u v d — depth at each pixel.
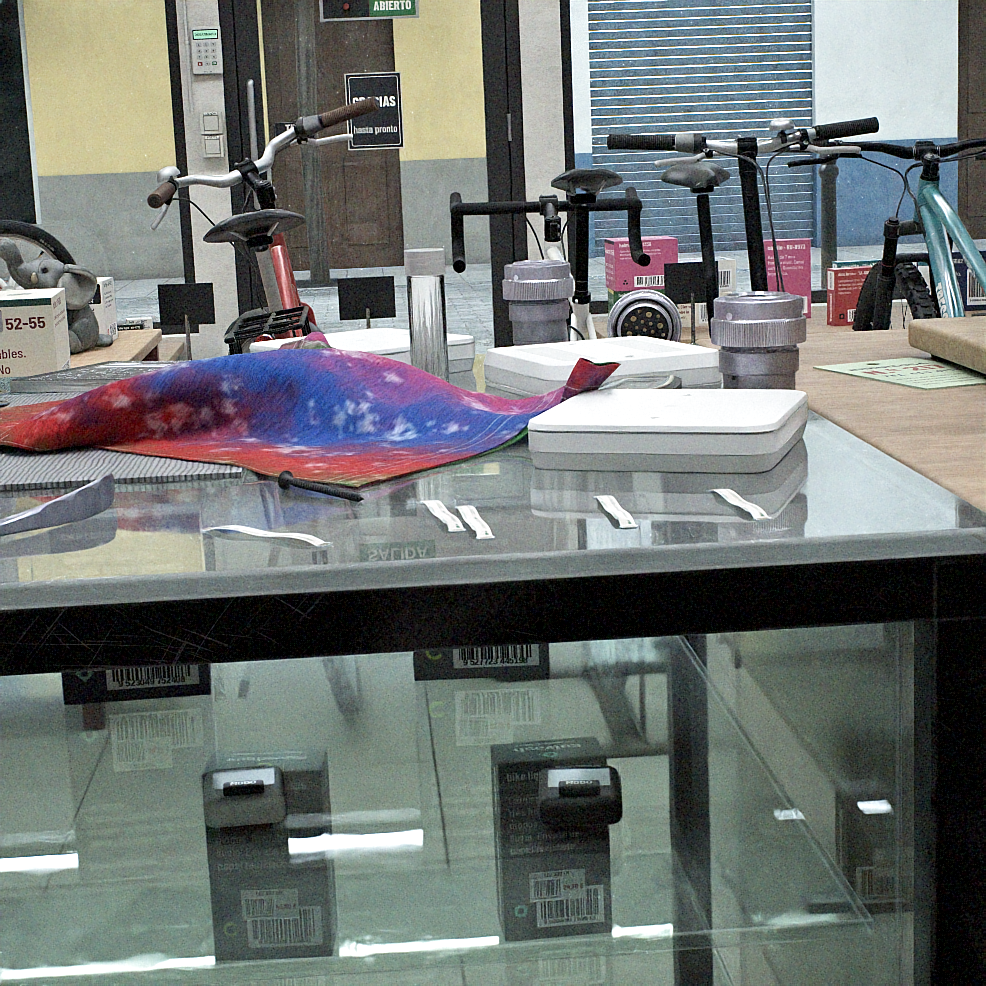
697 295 5.117
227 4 6.722
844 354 1.187
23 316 3.394
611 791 0.885
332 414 0.917
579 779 0.901
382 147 6.880
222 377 0.907
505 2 6.794
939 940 0.702
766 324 0.903
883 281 4.441
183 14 6.678
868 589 0.674
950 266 4.213
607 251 6.430
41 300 3.393
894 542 0.697
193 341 6.917
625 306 1.165
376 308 5.058
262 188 4.124
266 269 3.624
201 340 6.918
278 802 0.898
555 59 6.825
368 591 0.660
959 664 0.682
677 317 1.153
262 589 0.664
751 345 0.906
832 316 6.525
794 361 0.918
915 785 0.712
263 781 0.907
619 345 1.103
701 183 4.268
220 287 6.887
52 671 0.657
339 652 0.664
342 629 0.662
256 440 0.907
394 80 6.838
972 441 0.849
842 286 6.490
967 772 0.690
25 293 3.521
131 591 0.670
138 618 0.656
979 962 0.705
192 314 5.099
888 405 0.967
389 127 6.868
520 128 6.882
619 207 4.272
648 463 0.805
